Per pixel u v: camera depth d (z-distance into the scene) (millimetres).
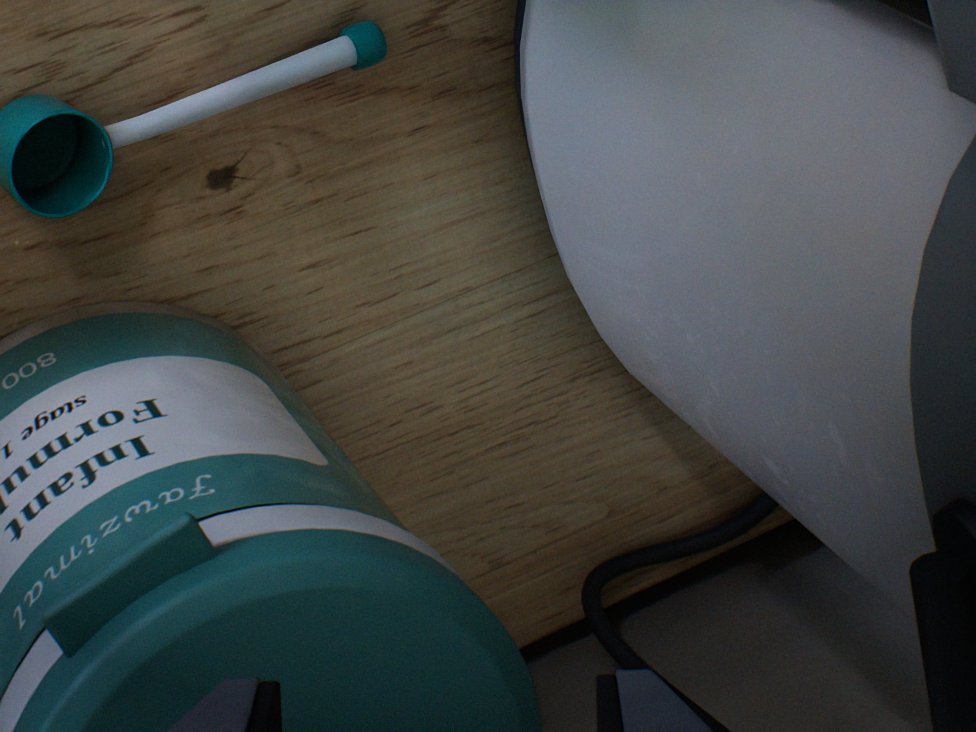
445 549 749
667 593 802
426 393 731
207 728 219
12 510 600
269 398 643
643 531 776
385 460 732
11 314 672
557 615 772
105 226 676
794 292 553
